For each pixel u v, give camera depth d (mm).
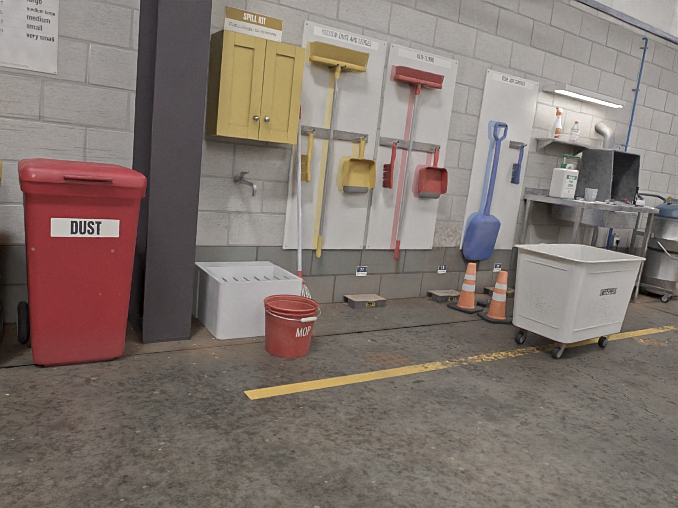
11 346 2469
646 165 5611
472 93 4105
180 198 2642
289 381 2440
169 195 2611
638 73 5205
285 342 2691
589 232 5307
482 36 4042
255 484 1664
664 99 5541
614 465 2014
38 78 2592
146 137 2892
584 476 1916
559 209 4743
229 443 1877
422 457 1927
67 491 1529
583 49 4693
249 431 1972
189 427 1952
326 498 1635
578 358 3209
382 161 3772
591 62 4786
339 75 3371
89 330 2335
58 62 2622
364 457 1885
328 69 3401
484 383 2669
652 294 5473
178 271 2713
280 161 3369
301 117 3370
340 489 1687
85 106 2725
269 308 2678
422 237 4120
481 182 4338
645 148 5537
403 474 1808
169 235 2651
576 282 2982
